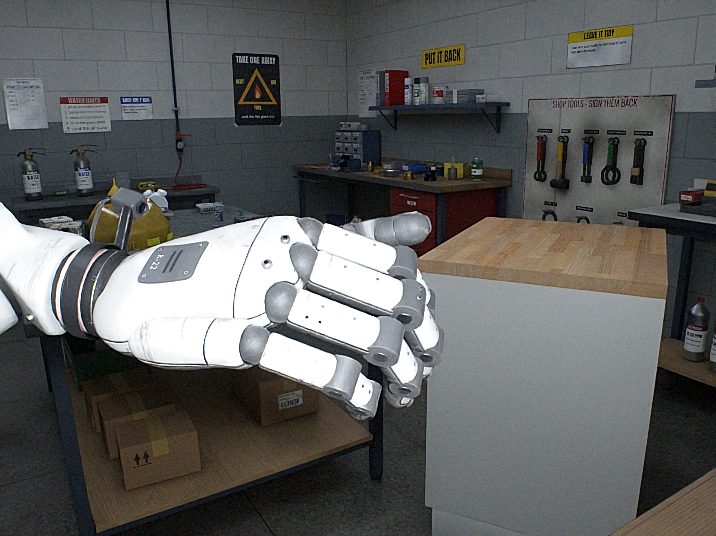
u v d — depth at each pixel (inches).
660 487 82.10
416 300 13.72
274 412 86.28
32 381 119.20
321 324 12.78
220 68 188.52
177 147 184.75
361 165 189.69
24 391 114.74
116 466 76.04
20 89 160.09
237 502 80.90
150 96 178.83
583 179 129.01
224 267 13.39
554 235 76.49
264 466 75.89
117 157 177.77
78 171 161.02
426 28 171.20
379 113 198.70
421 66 175.84
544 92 138.14
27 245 14.74
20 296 14.26
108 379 88.37
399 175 165.85
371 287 13.52
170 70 180.50
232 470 75.07
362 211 217.87
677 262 116.03
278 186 208.15
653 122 115.00
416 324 13.89
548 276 59.01
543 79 137.79
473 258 64.97
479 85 156.25
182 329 12.93
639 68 116.78
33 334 55.83
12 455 92.41
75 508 62.70
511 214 153.53
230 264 13.39
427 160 180.23
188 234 96.93
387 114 194.98
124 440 71.38
